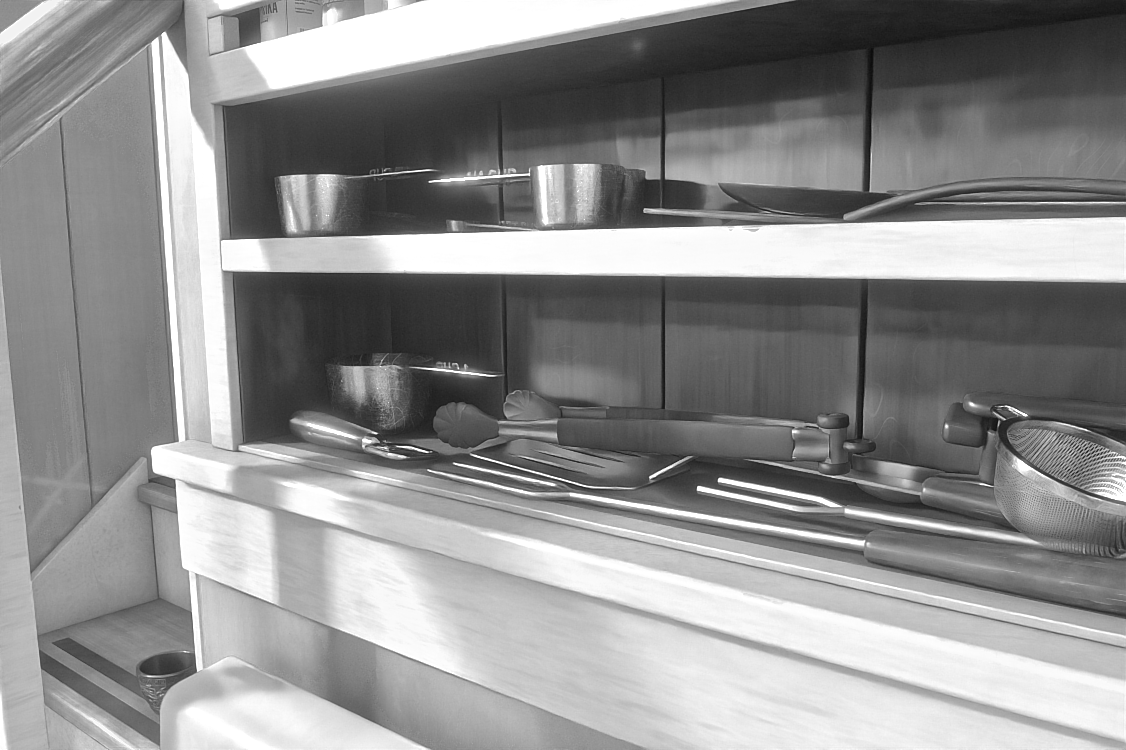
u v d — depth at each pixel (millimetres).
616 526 471
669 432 520
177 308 722
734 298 580
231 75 623
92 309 1417
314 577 619
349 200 648
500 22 471
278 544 641
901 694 373
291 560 634
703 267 417
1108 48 440
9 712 618
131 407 1475
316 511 578
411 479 573
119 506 1449
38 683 631
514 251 486
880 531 411
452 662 542
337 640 642
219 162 654
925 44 493
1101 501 346
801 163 543
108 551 1441
